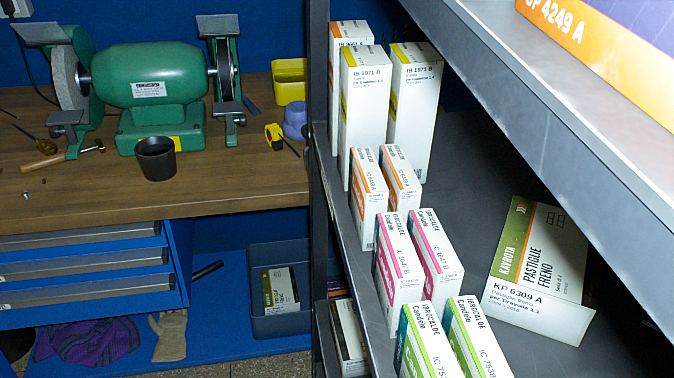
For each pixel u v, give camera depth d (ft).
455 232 2.266
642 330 1.877
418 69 2.139
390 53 2.252
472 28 0.748
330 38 2.428
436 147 2.788
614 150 0.480
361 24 2.439
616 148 0.487
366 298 1.969
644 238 0.456
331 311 3.620
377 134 2.306
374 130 2.292
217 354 5.253
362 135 2.298
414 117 2.287
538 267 1.836
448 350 1.432
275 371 5.772
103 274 4.039
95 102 3.887
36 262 3.822
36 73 4.851
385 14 5.090
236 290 5.910
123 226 3.711
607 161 0.488
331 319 3.644
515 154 2.749
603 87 0.583
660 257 0.440
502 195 2.475
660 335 1.851
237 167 3.888
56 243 3.634
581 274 1.814
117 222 3.549
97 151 4.018
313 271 3.610
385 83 2.153
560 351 1.802
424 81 2.181
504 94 0.682
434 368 1.387
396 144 2.234
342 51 2.193
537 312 1.804
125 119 4.018
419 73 2.151
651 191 0.437
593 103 0.554
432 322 1.505
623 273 0.487
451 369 1.386
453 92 4.801
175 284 4.156
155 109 3.865
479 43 0.740
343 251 2.212
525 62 0.633
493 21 0.738
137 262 3.875
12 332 5.554
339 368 3.499
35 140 4.018
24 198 3.561
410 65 2.120
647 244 0.453
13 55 4.716
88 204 3.524
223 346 5.328
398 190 2.010
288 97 4.565
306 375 5.740
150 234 3.732
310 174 3.179
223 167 3.884
